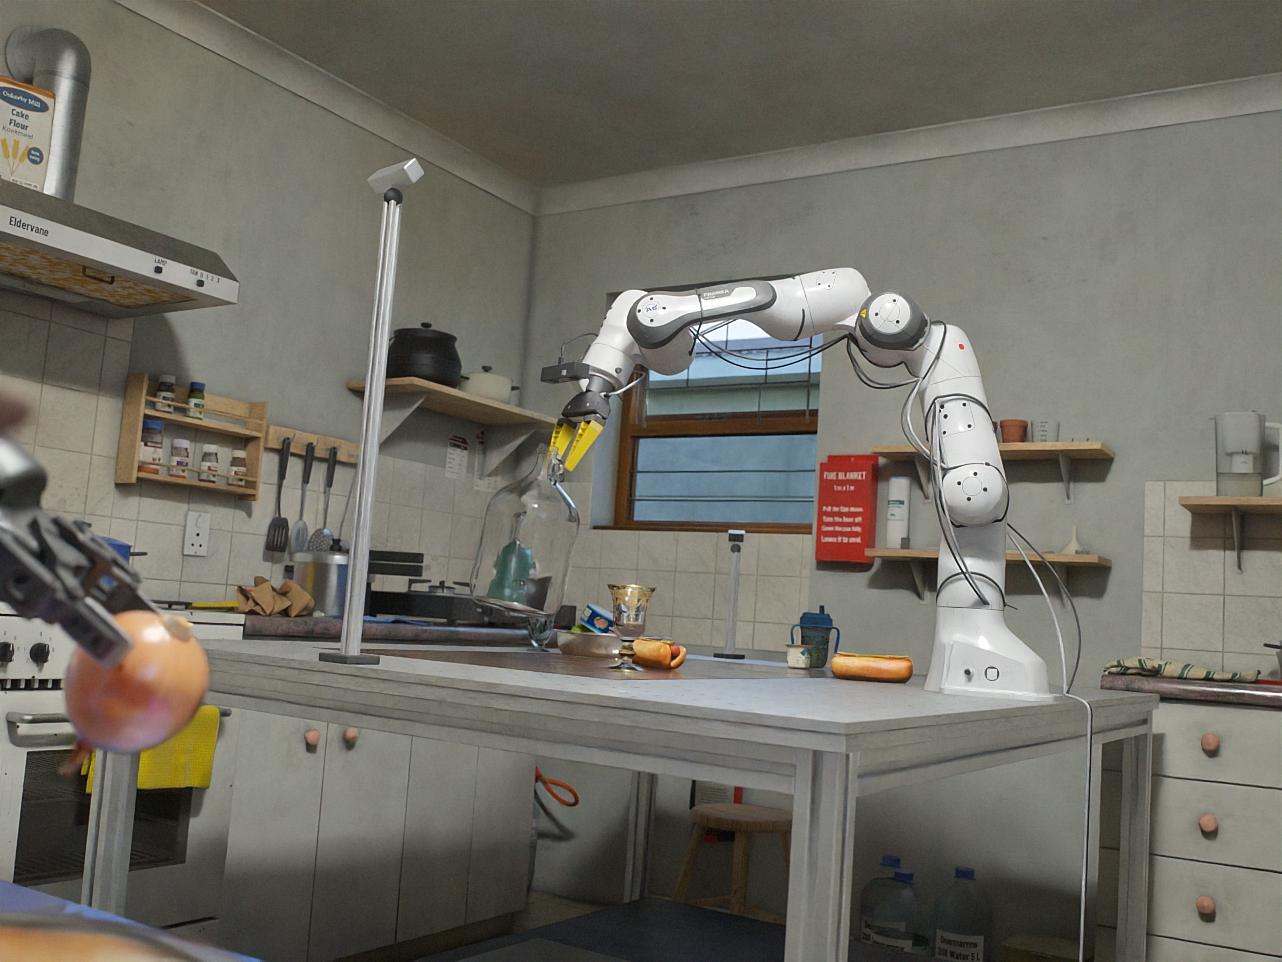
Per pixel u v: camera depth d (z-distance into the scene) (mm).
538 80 3538
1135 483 3284
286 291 3533
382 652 2046
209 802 2547
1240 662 3087
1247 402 3160
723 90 3521
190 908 2503
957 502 1944
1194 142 3316
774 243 3984
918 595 3567
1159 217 3341
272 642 2145
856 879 3552
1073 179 3484
